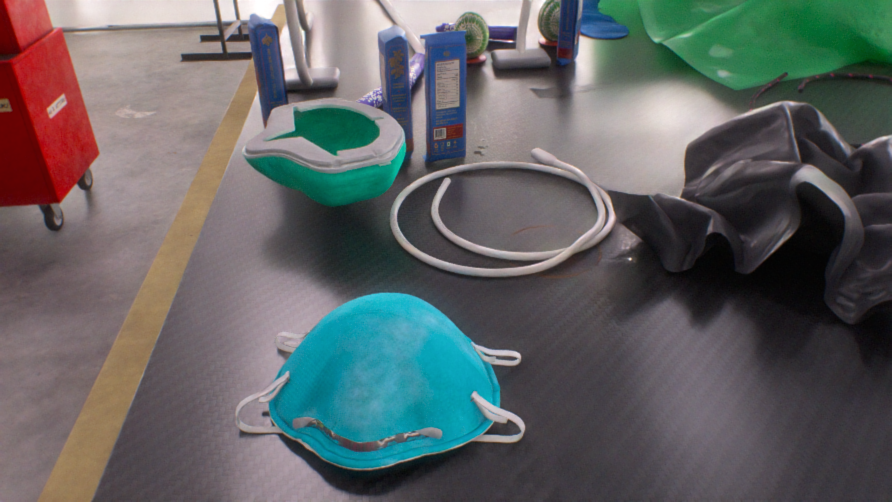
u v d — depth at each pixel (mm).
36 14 2468
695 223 485
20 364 1978
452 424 354
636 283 478
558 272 491
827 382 393
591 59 908
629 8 1136
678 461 347
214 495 334
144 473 346
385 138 539
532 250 516
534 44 970
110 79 4118
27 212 2741
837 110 743
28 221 2680
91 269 2388
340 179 509
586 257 507
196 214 780
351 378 347
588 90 808
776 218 479
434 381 354
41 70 2436
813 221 468
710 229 460
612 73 858
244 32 4964
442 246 523
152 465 350
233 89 3935
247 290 478
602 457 350
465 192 596
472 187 604
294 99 797
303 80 786
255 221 559
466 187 604
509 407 381
